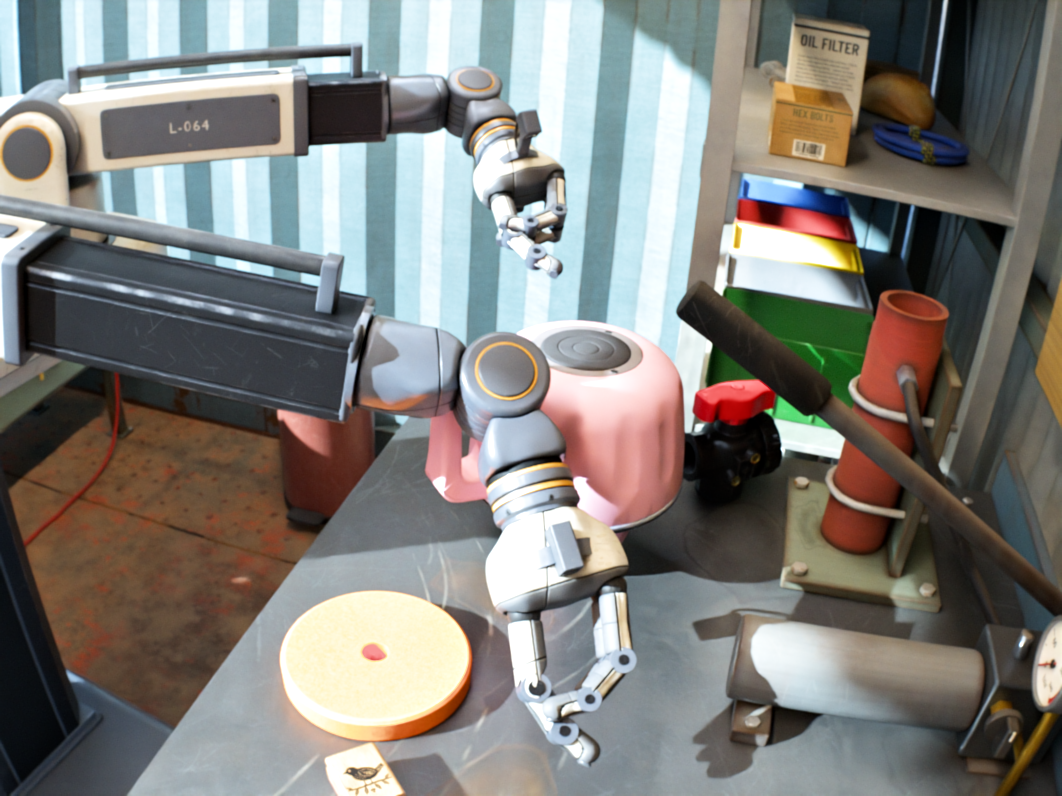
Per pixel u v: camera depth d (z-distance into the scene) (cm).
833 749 64.5
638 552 85.9
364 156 219.3
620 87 198.5
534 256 86.7
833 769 62.6
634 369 73.1
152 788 56.9
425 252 229.9
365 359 61.3
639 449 71.2
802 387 55.3
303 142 93.0
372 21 203.5
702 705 68.7
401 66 210.2
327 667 67.0
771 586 82.1
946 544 88.4
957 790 60.0
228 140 90.6
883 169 105.1
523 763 62.9
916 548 85.8
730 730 65.8
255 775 59.5
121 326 59.8
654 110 199.9
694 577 82.9
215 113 88.8
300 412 62.7
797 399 55.7
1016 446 112.0
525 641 57.7
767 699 64.8
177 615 195.8
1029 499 85.6
